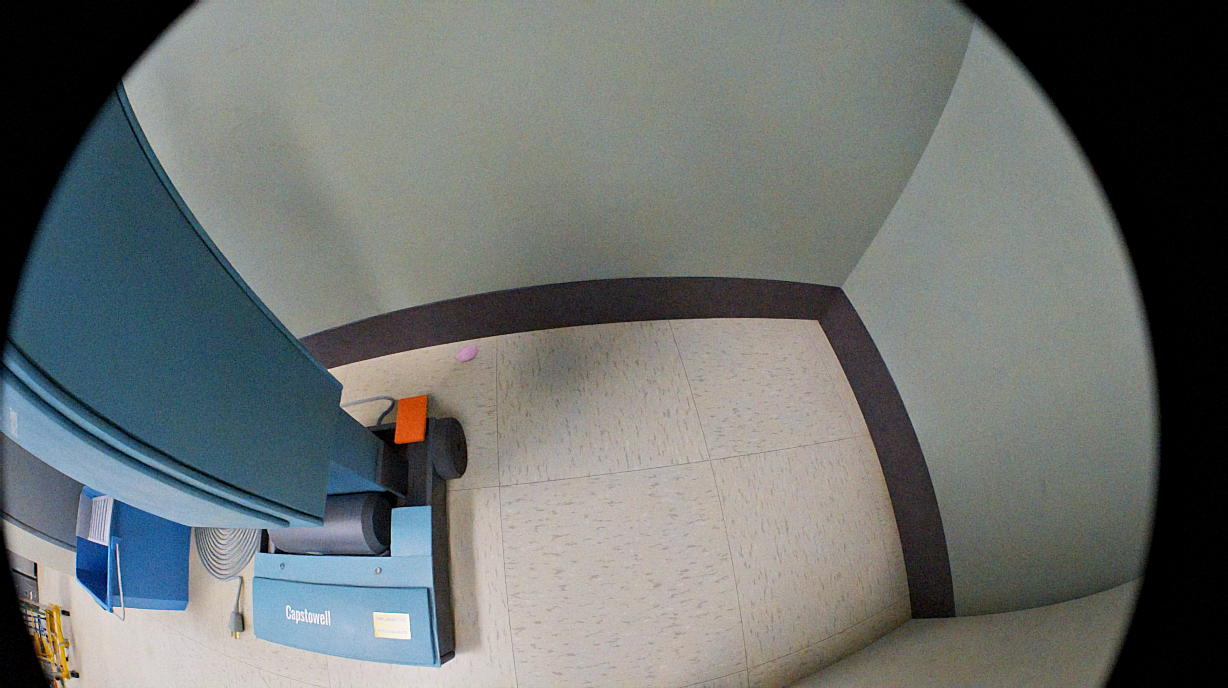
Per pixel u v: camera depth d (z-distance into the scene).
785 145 0.268
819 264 0.453
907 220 0.294
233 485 0.151
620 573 0.421
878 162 0.249
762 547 0.426
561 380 0.532
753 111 0.234
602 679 0.367
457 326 0.531
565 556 0.430
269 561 0.353
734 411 0.508
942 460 0.327
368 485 0.376
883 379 0.440
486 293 0.478
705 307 0.554
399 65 0.160
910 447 0.392
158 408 0.091
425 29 0.132
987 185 0.124
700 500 0.455
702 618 0.394
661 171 0.321
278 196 0.238
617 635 0.390
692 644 0.381
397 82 0.177
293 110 0.154
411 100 0.201
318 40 0.096
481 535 0.441
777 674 0.354
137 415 0.075
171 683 0.261
